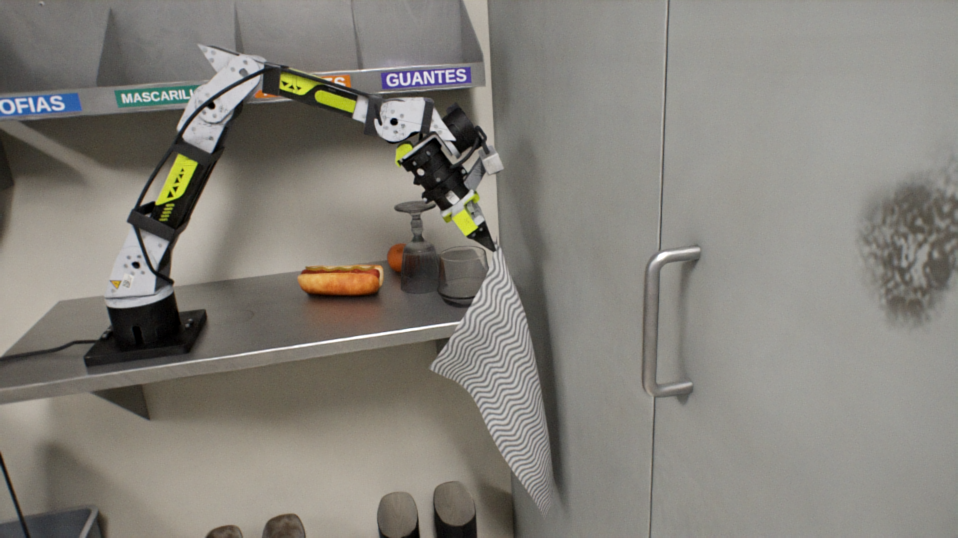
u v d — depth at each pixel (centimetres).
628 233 74.1
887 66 37.2
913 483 39.1
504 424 106.2
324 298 114.7
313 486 145.8
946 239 34.7
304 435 141.5
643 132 67.4
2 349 121.7
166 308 98.2
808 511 49.0
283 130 121.3
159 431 133.6
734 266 54.5
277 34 115.9
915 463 38.8
